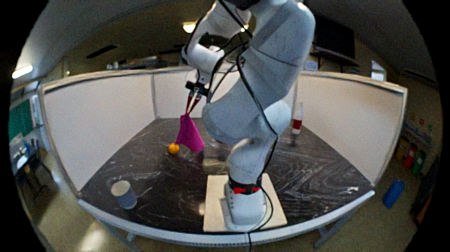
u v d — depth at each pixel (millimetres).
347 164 638
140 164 685
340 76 692
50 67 934
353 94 616
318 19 1116
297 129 1077
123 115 881
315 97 1075
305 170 650
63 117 316
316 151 823
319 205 420
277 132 342
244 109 276
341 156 731
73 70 2411
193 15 1637
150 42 2765
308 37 156
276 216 403
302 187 537
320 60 1474
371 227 563
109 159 682
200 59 486
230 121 295
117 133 806
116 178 541
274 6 142
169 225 371
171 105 1450
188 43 424
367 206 861
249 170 375
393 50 668
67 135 346
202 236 349
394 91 274
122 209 383
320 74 922
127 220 343
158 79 1331
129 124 969
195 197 511
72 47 1028
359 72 1483
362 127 556
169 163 720
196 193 532
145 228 338
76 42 972
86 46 1388
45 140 1324
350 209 354
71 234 382
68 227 427
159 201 468
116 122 794
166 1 1077
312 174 612
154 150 840
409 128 1042
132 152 794
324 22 1110
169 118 1487
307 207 426
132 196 407
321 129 1009
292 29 149
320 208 405
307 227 343
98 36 1290
